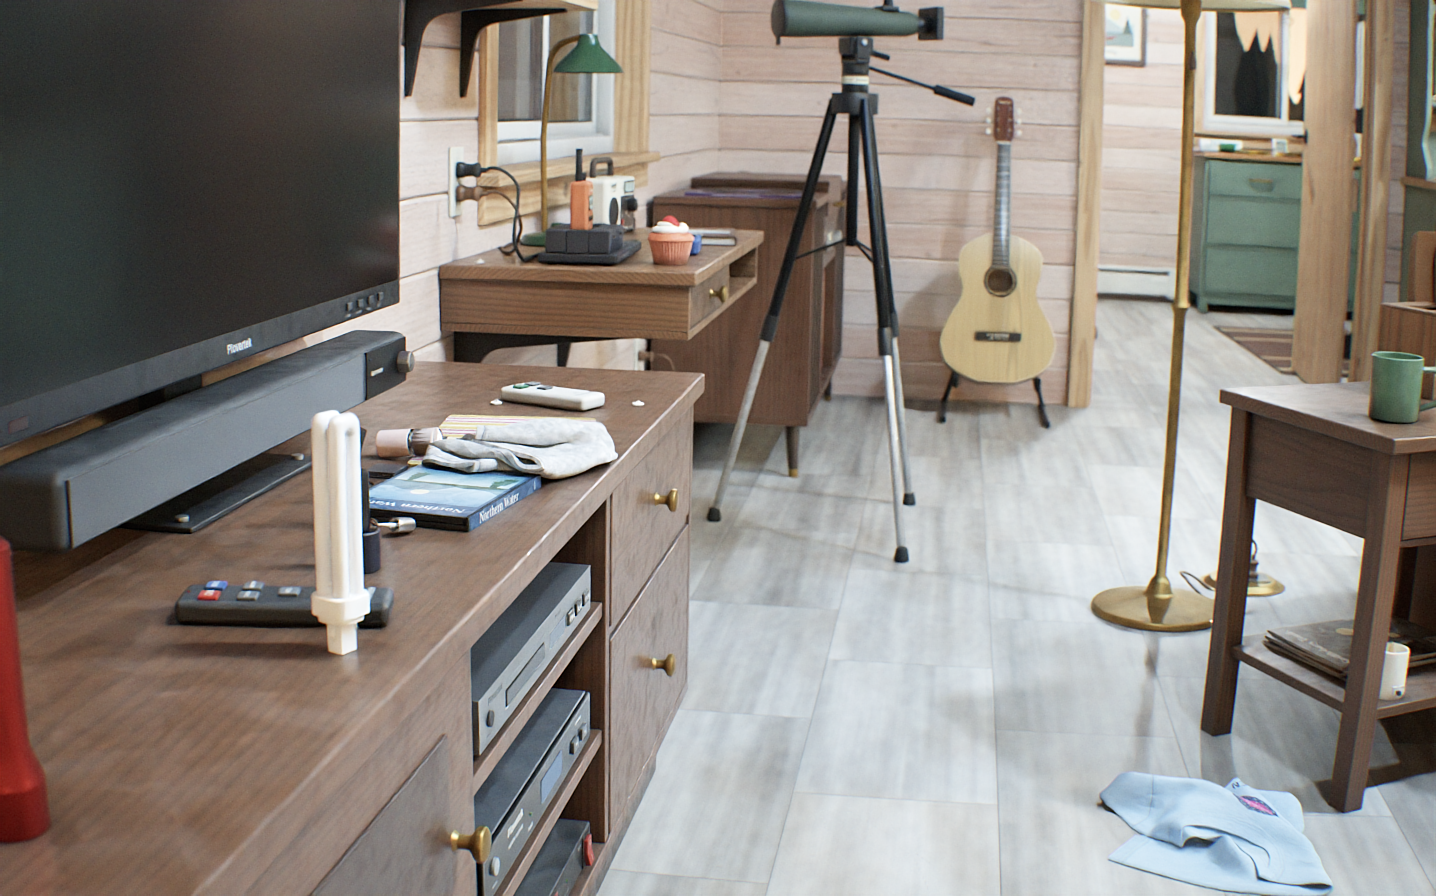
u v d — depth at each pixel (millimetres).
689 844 2179
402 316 2438
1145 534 3842
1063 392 5542
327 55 1746
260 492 1584
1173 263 8790
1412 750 2451
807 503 4127
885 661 2939
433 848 1190
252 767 925
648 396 2173
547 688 1575
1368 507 2179
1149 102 8669
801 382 4328
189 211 1440
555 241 2592
